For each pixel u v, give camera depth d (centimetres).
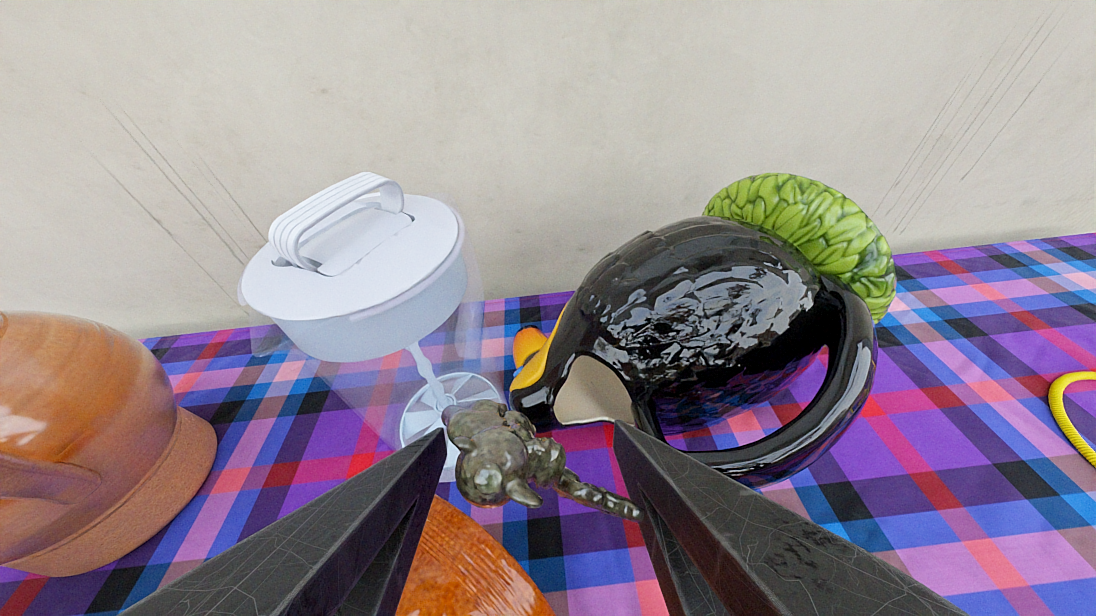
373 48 29.6
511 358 38.5
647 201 41.9
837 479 27.7
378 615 6.3
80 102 30.4
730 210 29.9
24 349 21.2
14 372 20.3
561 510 27.6
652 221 43.9
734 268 22.1
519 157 37.0
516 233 43.4
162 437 27.1
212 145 33.6
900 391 32.6
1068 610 21.7
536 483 7.2
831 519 25.9
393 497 6.8
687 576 6.7
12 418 19.6
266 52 29.2
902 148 40.0
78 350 23.0
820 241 24.6
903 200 45.0
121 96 30.4
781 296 21.8
